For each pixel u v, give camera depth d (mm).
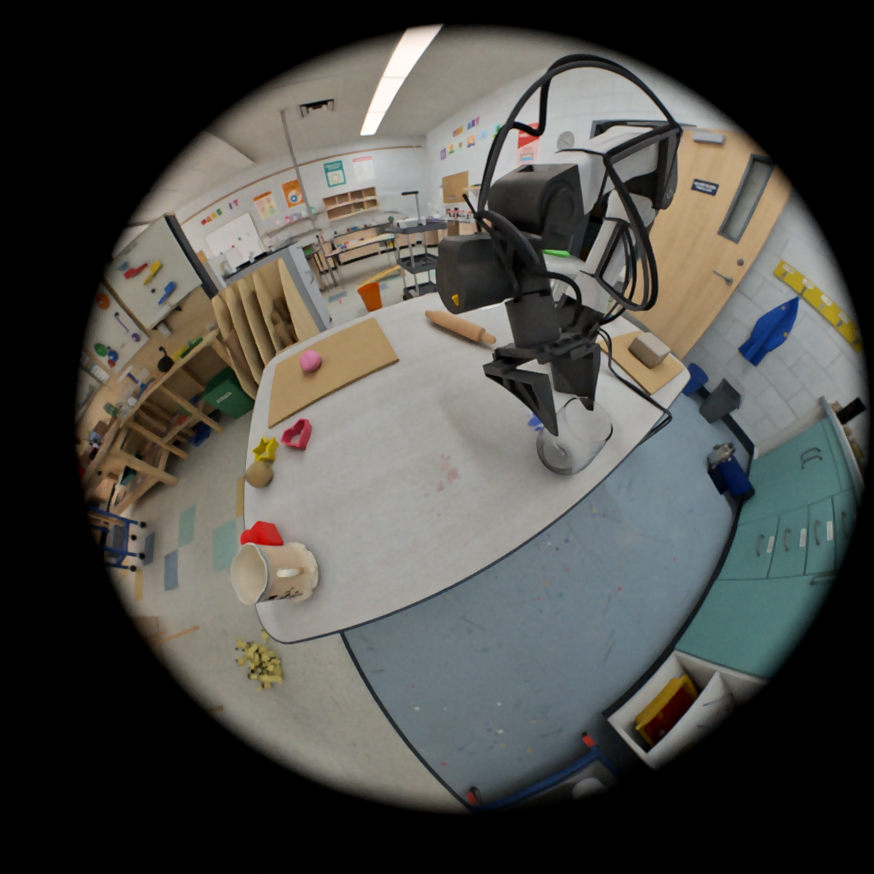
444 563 218
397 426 330
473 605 656
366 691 383
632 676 372
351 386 383
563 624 585
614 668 420
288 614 152
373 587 195
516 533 239
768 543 328
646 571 665
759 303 567
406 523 245
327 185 2211
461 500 265
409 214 3648
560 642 539
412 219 1235
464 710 367
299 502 248
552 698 381
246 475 219
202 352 828
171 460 868
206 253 1566
